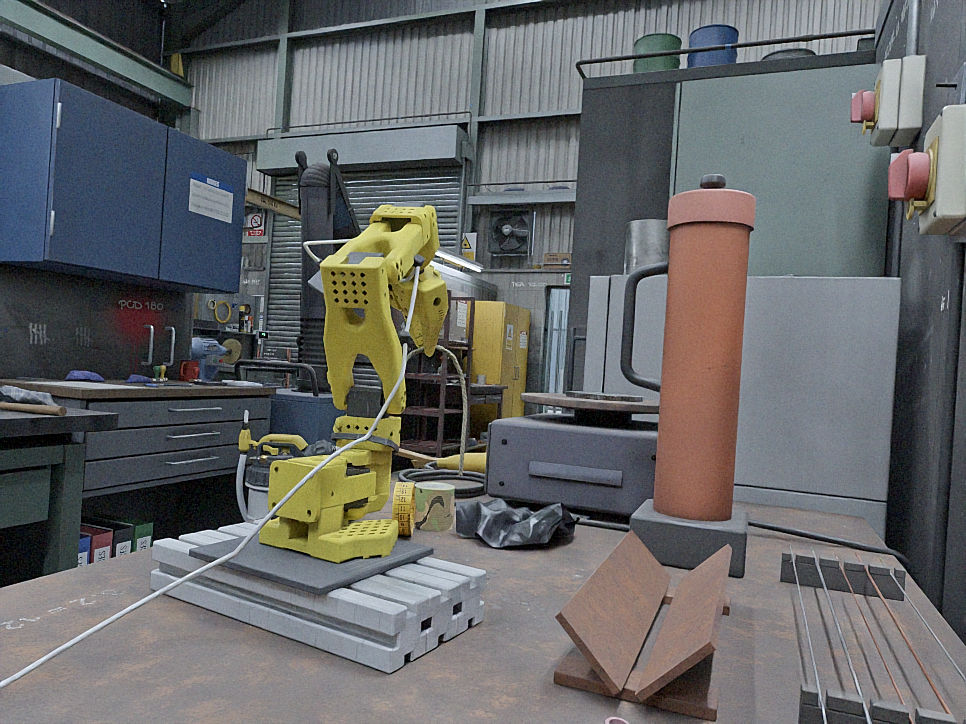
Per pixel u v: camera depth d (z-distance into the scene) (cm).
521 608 57.7
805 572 69.6
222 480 305.6
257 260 1035.4
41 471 181.0
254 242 1012.6
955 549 88.4
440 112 929.2
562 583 65.2
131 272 252.8
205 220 284.6
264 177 986.6
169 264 268.7
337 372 59.5
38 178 225.7
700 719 40.8
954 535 89.2
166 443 246.1
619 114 217.0
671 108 211.0
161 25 1115.6
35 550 220.7
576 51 858.1
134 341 291.9
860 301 114.7
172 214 268.6
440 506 82.4
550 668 46.4
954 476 91.3
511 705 41.0
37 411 180.5
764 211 161.0
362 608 45.2
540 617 55.9
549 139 870.9
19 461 175.8
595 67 848.5
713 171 165.5
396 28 954.2
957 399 92.2
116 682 40.7
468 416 664.6
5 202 231.5
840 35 350.8
